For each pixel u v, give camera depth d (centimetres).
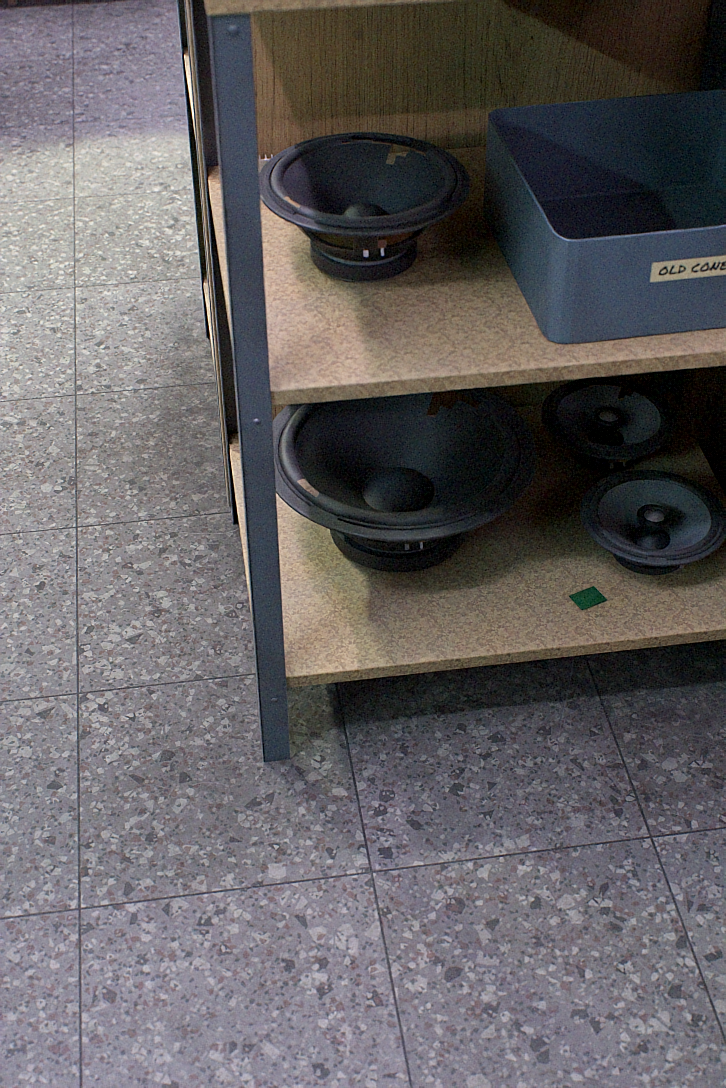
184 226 253.0
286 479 160.8
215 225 153.5
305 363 134.5
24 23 318.5
